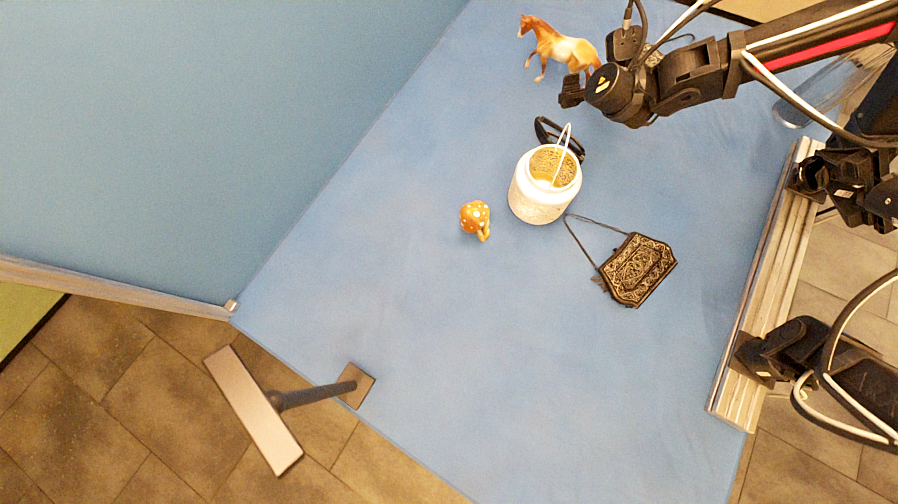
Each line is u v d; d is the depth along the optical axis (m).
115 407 1.319
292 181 0.679
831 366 0.423
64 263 0.399
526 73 0.860
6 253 0.349
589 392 0.609
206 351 1.373
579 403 0.604
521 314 0.661
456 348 0.646
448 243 0.718
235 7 0.427
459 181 0.766
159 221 0.476
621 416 0.594
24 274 0.358
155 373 1.354
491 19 0.928
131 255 0.465
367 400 0.623
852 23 0.377
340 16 0.582
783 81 0.812
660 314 0.648
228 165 0.531
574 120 0.805
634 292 0.646
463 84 0.858
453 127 0.816
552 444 0.585
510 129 0.806
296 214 0.743
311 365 0.649
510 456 0.582
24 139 0.321
